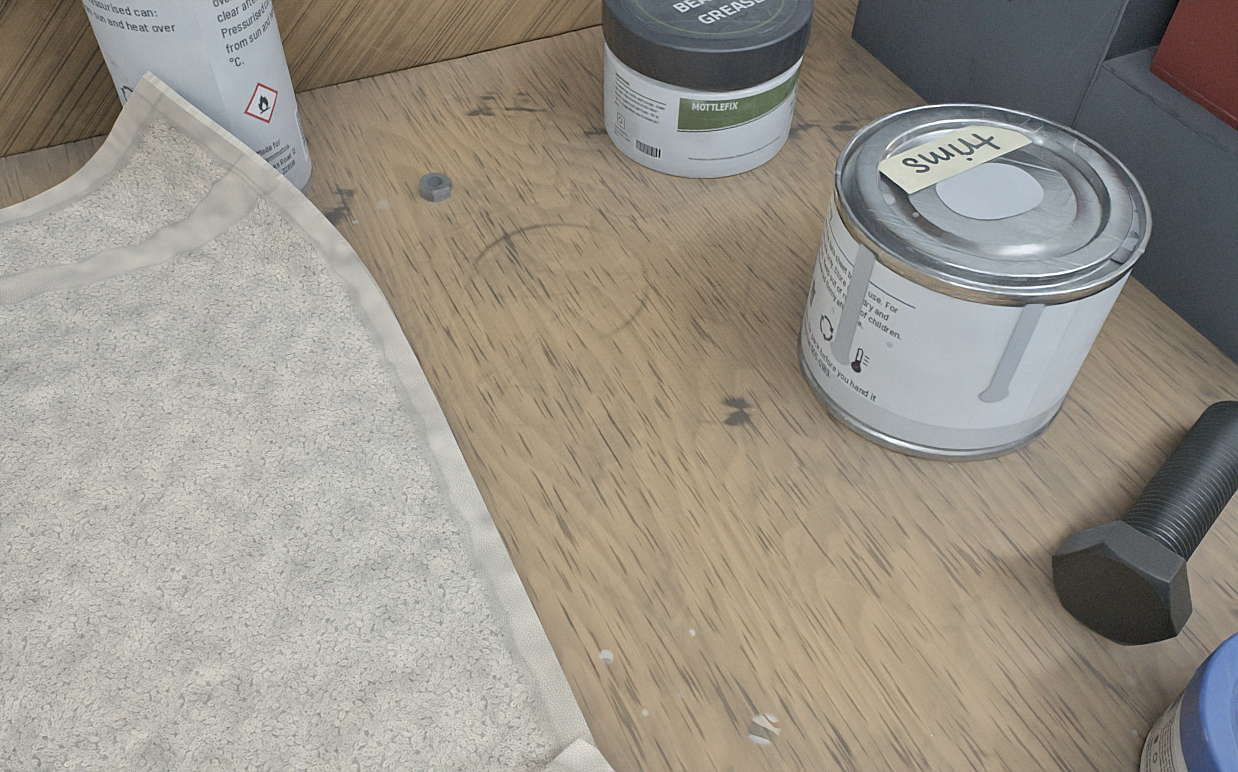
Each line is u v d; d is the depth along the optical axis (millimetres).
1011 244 334
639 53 447
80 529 345
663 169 483
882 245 331
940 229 338
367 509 353
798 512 363
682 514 361
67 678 312
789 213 470
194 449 367
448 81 528
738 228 462
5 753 297
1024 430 375
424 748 301
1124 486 376
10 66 450
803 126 513
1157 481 351
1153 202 427
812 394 399
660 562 348
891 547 356
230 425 374
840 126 514
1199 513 339
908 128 369
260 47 409
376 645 321
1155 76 421
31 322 404
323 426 375
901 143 368
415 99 517
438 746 302
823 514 363
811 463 378
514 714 308
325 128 499
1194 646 336
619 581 343
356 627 325
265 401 382
